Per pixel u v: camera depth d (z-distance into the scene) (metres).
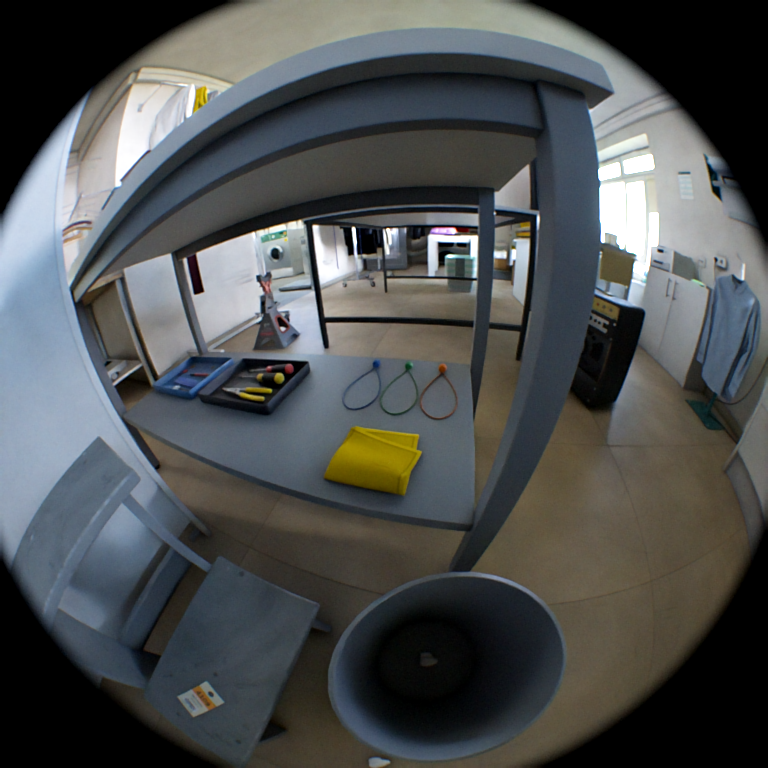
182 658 0.145
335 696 0.120
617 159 1.368
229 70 0.659
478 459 0.811
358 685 0.183
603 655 0.172
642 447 0.686
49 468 0.160
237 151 0.140
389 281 3.897
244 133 0.129
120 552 0.285
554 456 0.767
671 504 0.424
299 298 3.325
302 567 0.535
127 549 0.308
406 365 0.741
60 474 0.185
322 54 0.063
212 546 0.558
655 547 0.344
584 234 0.116
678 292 0.885
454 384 0.671
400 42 0.052
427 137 0.213
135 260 0.558
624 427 0.807
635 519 0.460
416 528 0.625
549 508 0.603
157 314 1.358
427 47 0.052
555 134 0.081
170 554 0.336
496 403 1.063
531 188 0.861
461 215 1.417
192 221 0.430
